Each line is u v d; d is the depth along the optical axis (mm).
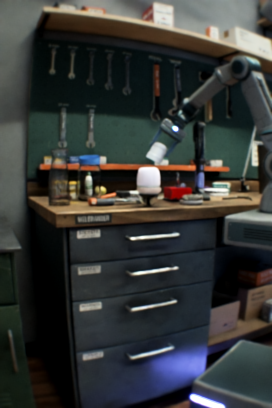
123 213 1101
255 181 2262
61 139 1668
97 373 1135
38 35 1549
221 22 2071
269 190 1061
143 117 1860
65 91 1658
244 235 975
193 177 2038
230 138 2138
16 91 1572
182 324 1273
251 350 1333
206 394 1090
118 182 1828
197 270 1275
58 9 1379
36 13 1553
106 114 1767
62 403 1299
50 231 1256
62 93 1653
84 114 1716
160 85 1887
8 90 1553
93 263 1093
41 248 1478
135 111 1836
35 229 1620
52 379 1493
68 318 1088
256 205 1354
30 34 1559
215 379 1132
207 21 2020
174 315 1252
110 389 1165
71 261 1060
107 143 1786
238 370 1181
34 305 1714
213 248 1319
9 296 980
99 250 1098
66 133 1686
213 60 2062
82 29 1624
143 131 1868
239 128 2165
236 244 996
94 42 1716
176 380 1297
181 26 1938
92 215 1057
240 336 1628
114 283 1131
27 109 1608
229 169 2154
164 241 1199
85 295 1090
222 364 1240
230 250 2254
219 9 2057
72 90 1674
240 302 1874
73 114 1691
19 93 1580
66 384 1246
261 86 1072
